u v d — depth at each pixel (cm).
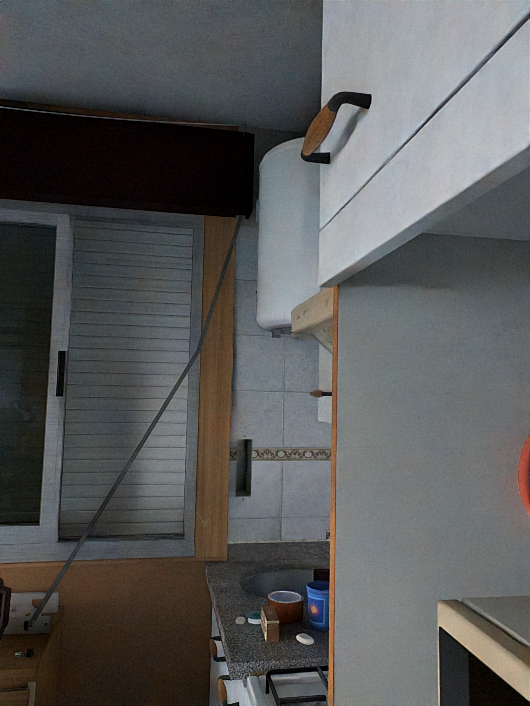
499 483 69.7
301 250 168.8
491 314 71.1
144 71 178.6
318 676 125.6
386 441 67.4
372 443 67.1
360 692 64.8
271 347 209.0
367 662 65.1
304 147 62.4
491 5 33.6
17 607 175.2
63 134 191.6
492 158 32.8
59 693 188.0
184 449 216.0
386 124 49.0
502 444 70.1
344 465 66.3
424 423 68.5
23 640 161.1
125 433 212.5
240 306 208.0
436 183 39.4
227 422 202.8
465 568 68.1
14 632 165.3
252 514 203.4
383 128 49.6
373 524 66.4
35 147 189.6
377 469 67.0
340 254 60.5
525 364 71.5
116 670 191.6
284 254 171.7
